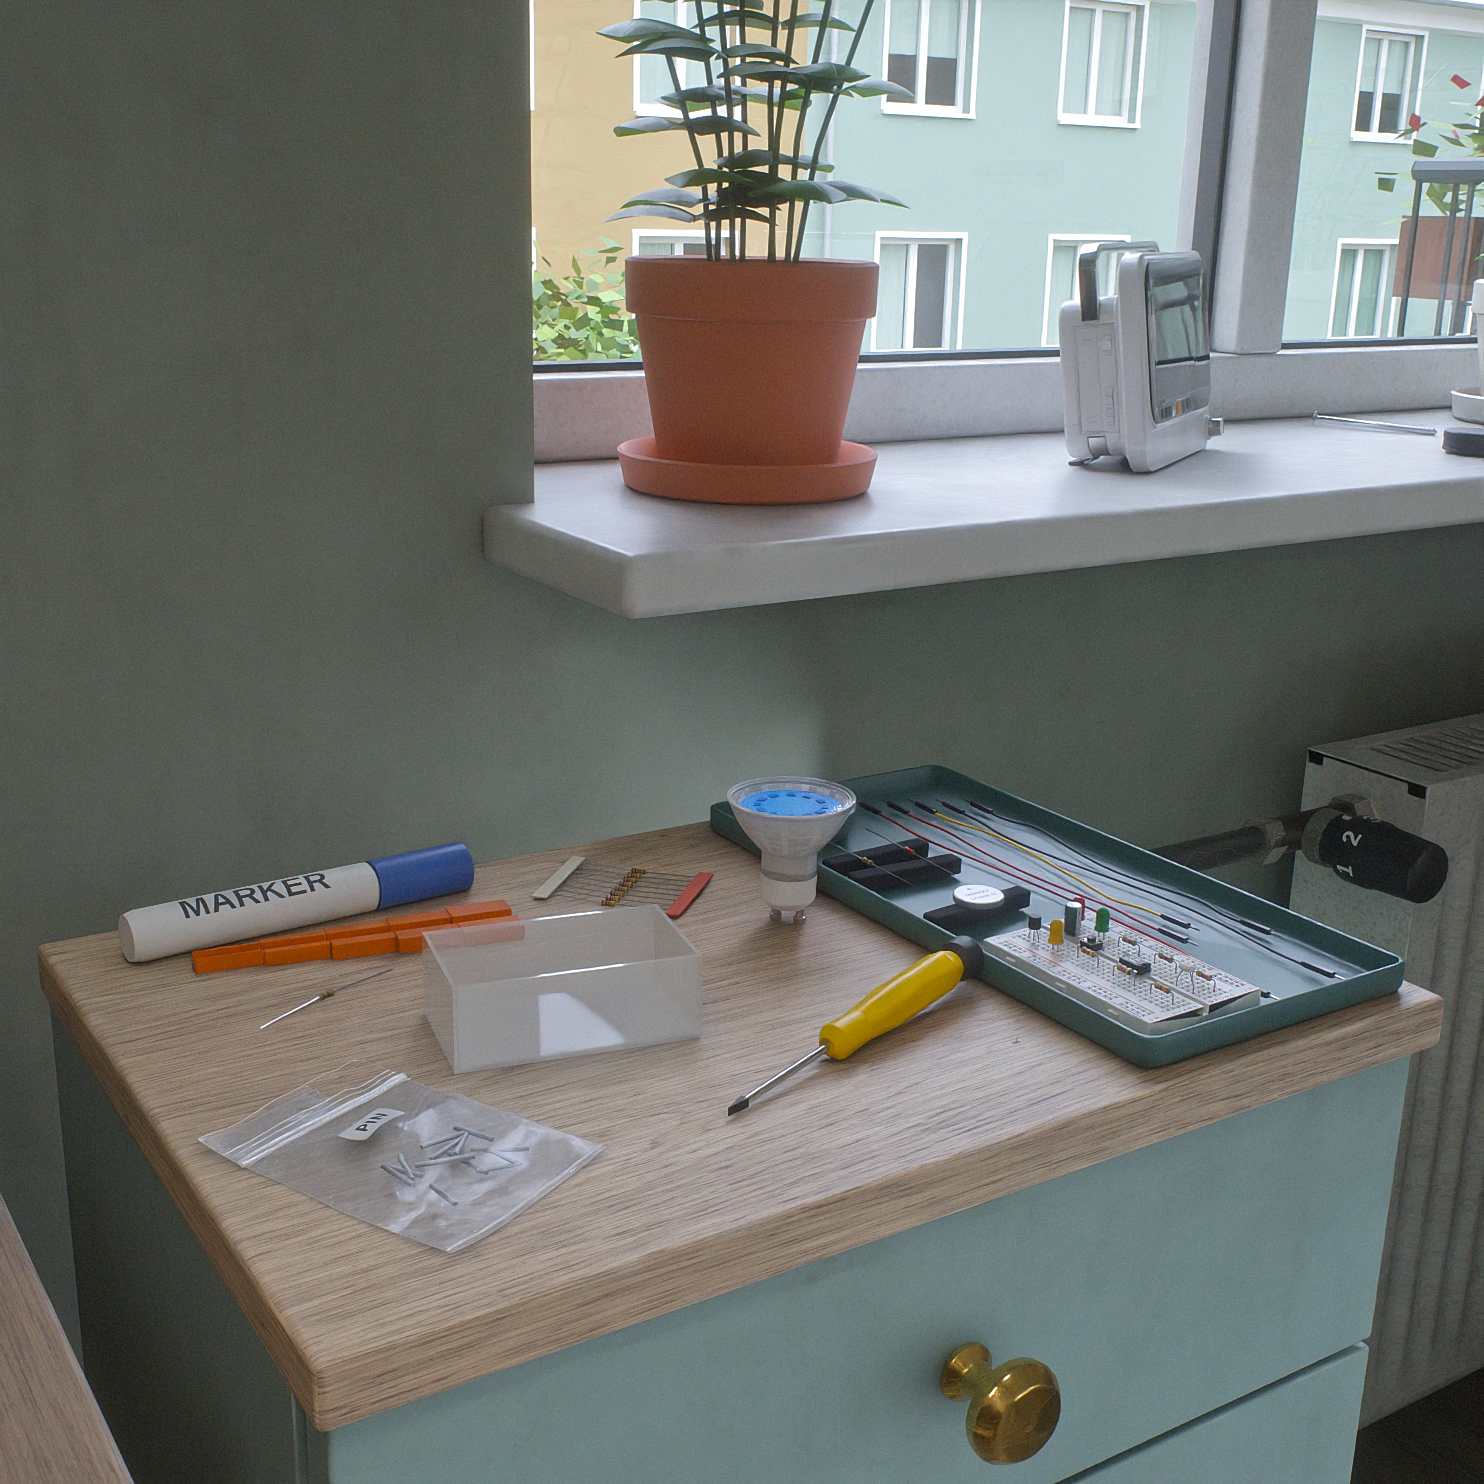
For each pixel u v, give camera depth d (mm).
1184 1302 626
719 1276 494
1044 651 1148
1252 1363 658
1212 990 621
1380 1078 656
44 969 661
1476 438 1188
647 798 1012
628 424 1087
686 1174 521
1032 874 748
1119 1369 616
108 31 763
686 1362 506
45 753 825
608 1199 507
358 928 675
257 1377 489
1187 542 978
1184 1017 609
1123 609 1177
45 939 847
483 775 951
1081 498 982
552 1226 493
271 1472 491
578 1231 491
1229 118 1325
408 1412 459
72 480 801
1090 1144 565
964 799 840
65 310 782
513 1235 488
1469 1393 1588
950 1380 565
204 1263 524
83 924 855
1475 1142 1331
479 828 958
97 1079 607
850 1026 590
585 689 972
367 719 907
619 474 1029
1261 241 1334
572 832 990
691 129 934
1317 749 1254
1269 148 1315
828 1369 538
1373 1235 680
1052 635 1148
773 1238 501
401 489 886
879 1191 519
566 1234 489
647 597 802
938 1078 582
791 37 895
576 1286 468
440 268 868
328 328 846
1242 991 620
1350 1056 629
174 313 807
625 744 995
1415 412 1464
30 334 776
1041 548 922
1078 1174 578
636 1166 525
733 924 703
